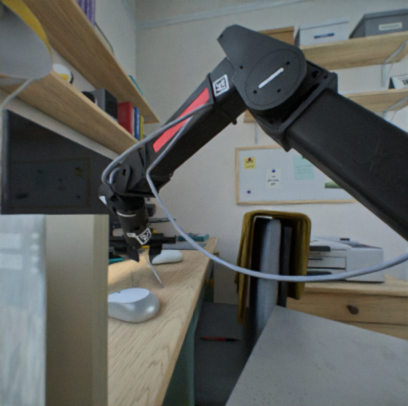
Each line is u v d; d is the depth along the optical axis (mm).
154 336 234
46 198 507
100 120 740
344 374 191
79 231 97
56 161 539
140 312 263
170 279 440
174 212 1329
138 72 1397
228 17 1304
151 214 438
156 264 575
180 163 299
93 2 724
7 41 260
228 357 538
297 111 159
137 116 1041
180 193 1325
